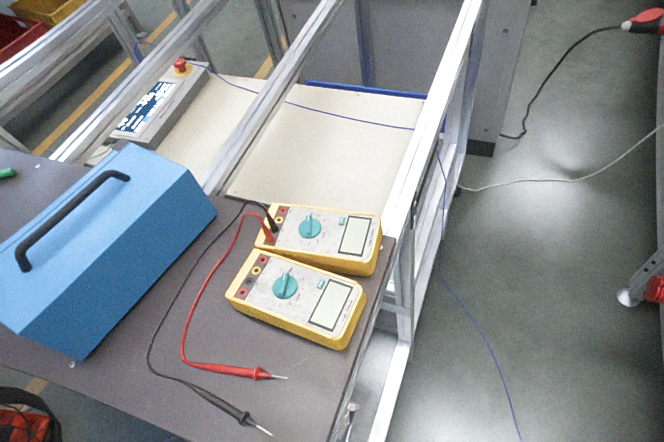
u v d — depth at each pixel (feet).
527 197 6.229
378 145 3.592
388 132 3.663
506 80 5.552
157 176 2.105
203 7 3.996
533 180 6.386
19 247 1.808
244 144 2.878
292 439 1.721
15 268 1.892
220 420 1.802
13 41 8.361
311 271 1.965
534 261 5.640
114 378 1.973
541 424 4.565
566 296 5.316
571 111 7.074
